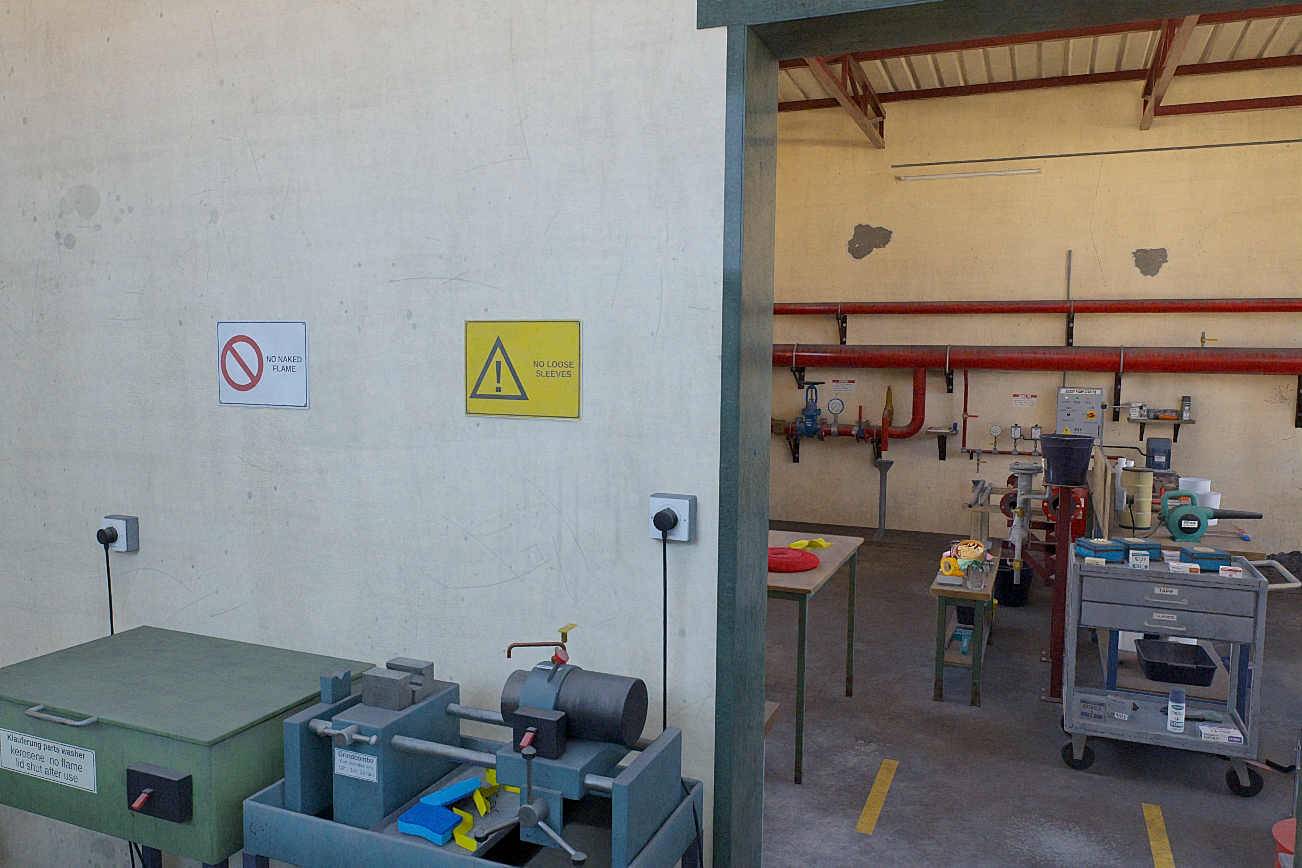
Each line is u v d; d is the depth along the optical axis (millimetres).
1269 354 7518
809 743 4043
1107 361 7953
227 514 2456
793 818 3387
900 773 3762
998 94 8428
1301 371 7458
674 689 2004
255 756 1906
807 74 8082
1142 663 4389
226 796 1841
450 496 2186
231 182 2369
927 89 8346
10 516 2786
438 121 2125
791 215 9217
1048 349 8151
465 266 2125
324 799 1924
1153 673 4278
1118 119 8081
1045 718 4354
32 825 2851
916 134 8719
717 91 1873
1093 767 3838
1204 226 7896
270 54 2293
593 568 2057
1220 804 3532
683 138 1907
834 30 1859
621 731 1655
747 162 1878
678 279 1933
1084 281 8272
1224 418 7941
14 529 2784
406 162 2165
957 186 8615
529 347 2073
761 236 1990
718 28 1863
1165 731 3742
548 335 2053
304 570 2370
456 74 2098
